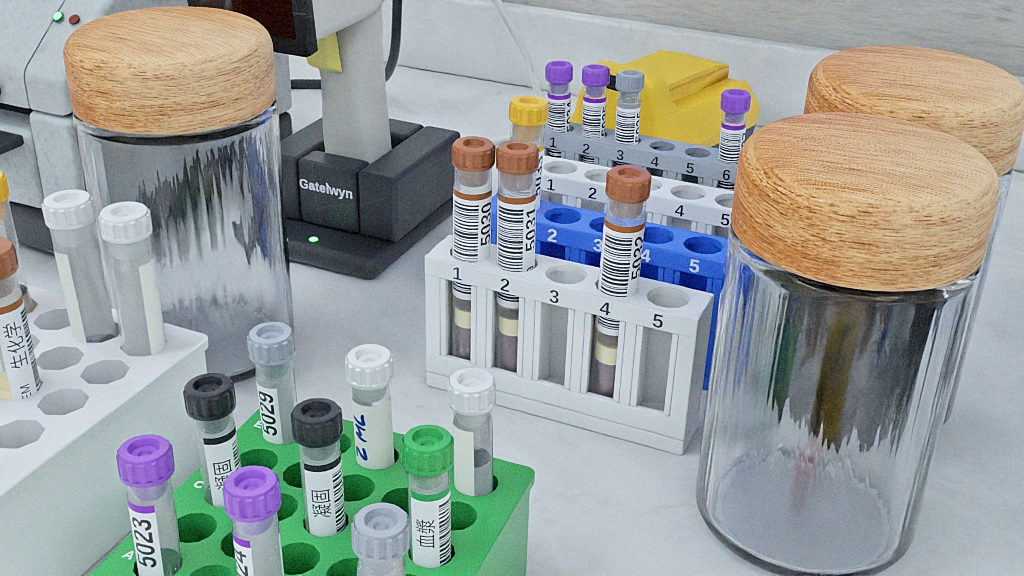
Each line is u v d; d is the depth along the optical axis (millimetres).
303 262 613
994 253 652
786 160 361
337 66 586
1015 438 495
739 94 606
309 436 343
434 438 340
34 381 405
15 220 607
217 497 371
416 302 584
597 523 439
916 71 441
